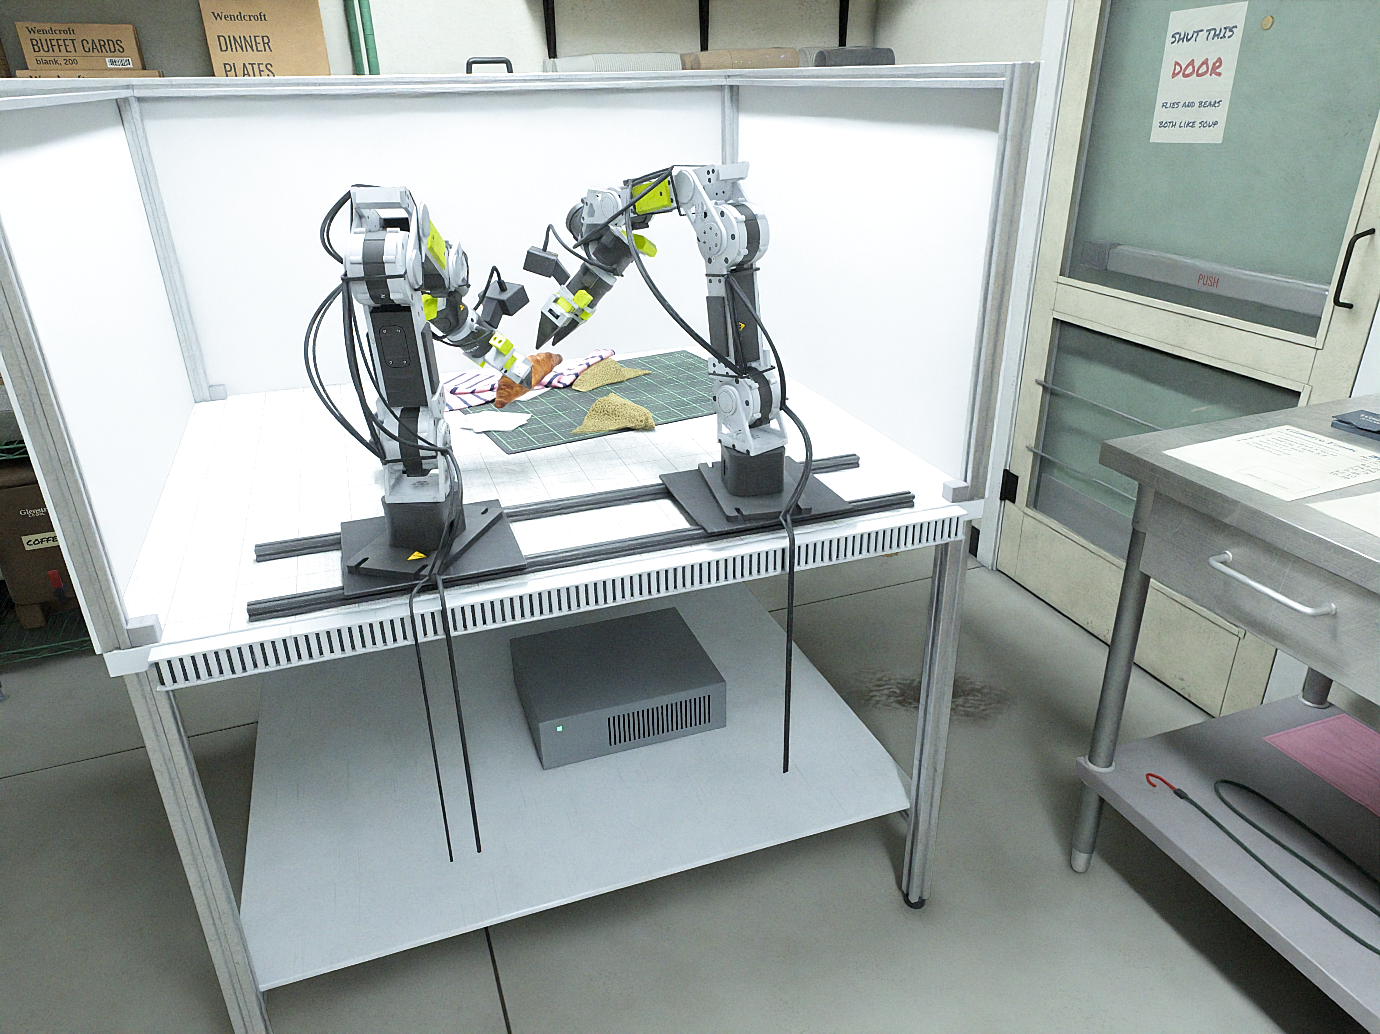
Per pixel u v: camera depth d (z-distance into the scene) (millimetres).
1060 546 2769
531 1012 1666
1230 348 2141
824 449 1691
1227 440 1571
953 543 1515
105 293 1433
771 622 2372
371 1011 1676
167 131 1827
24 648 2775
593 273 1531
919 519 1428
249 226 1932
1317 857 1612
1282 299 2061
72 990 1734
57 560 2542
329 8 2662
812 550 1378
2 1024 1678
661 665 2005
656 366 2182
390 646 1216
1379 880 1567
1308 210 1940
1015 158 1271
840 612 2861
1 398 2538
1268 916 1503
